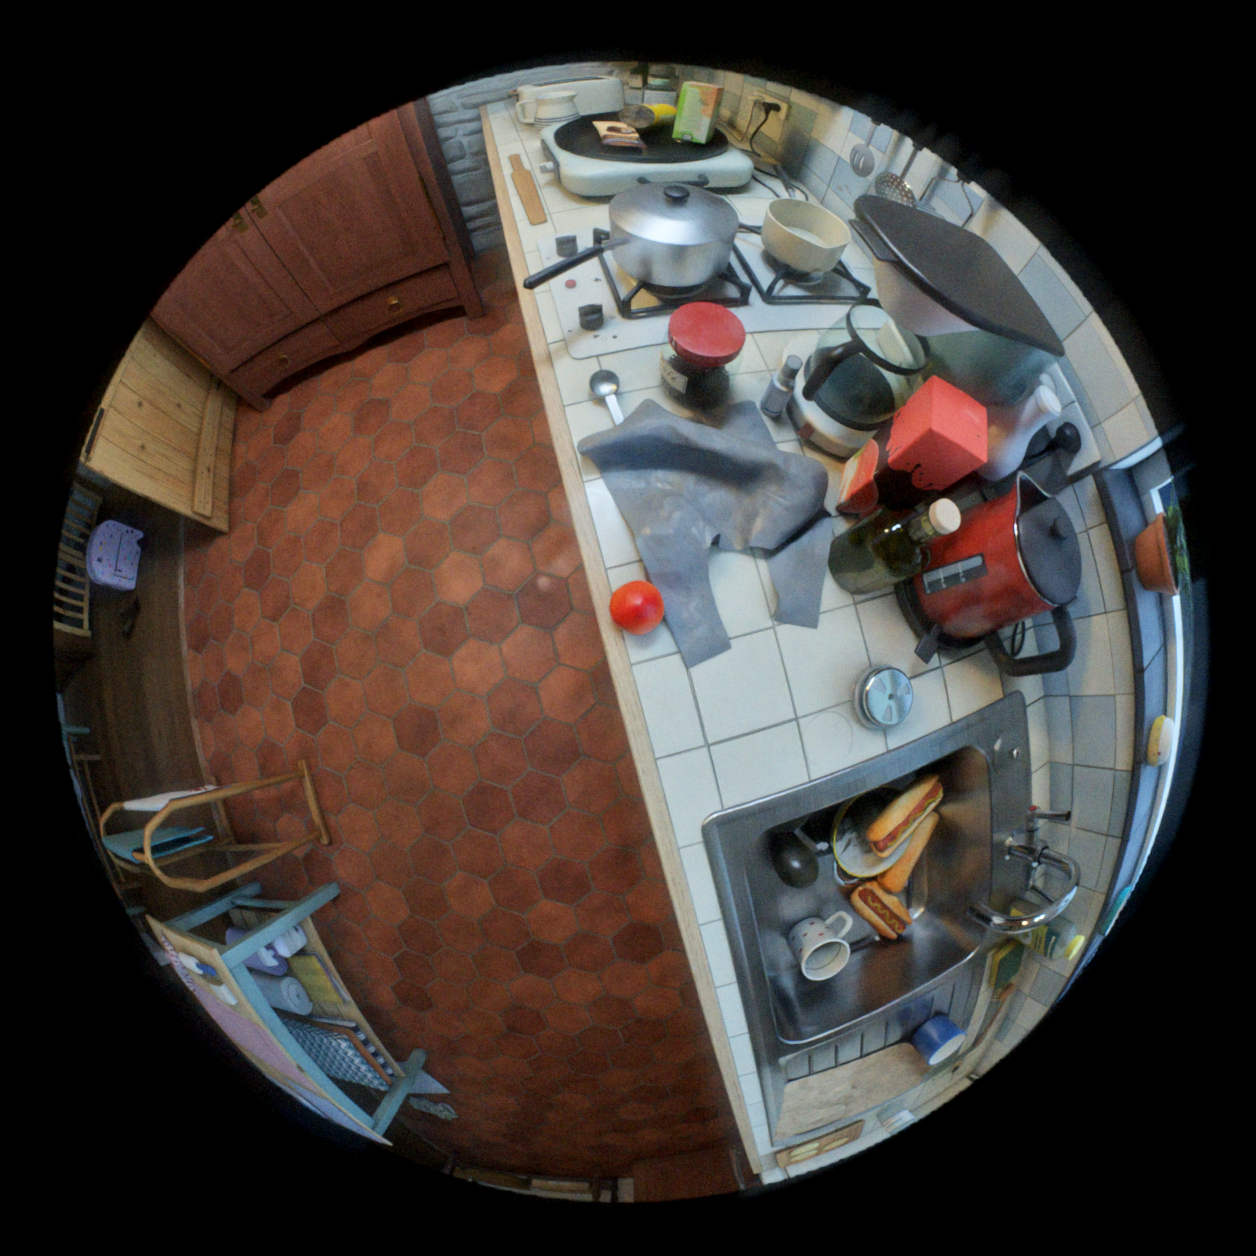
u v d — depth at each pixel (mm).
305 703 1448
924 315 312
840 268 608
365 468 1521
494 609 1477
